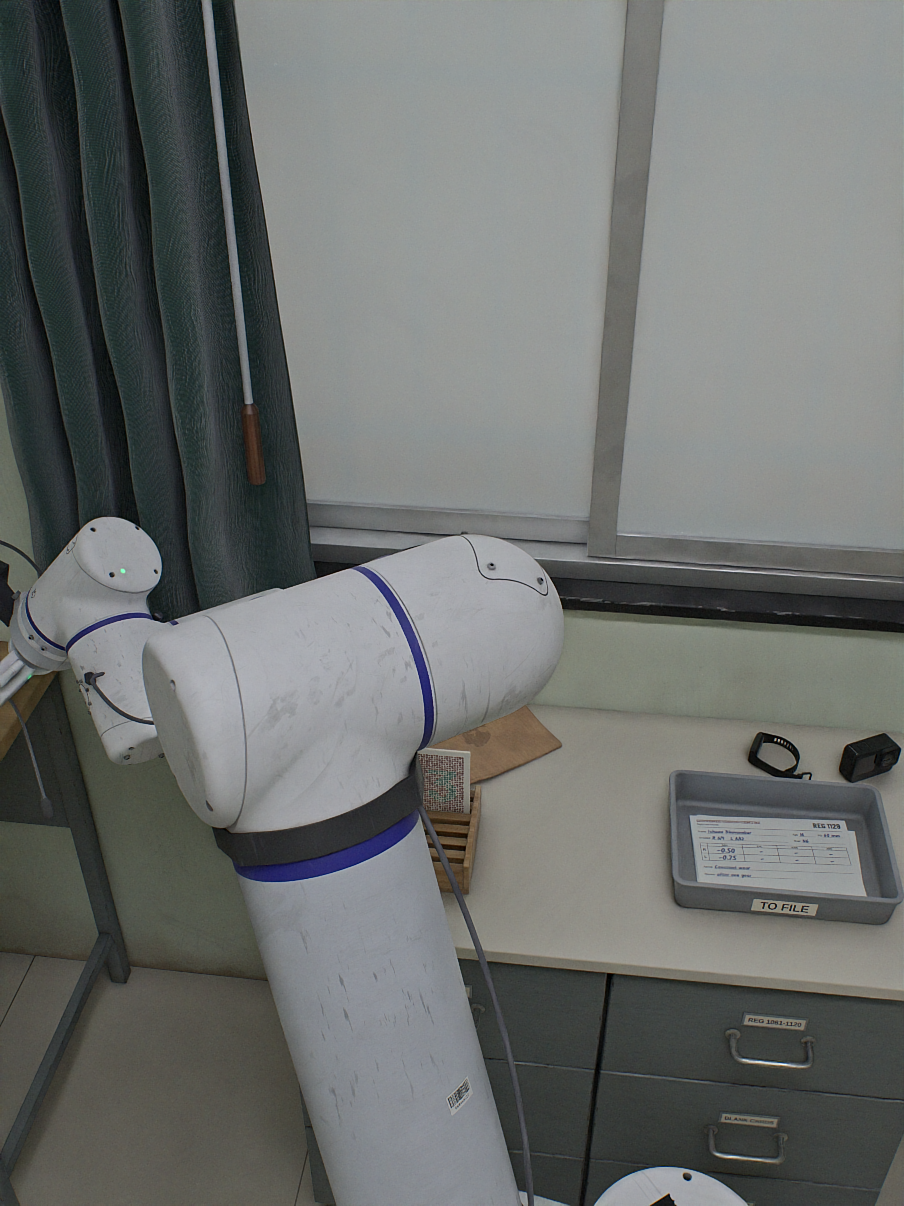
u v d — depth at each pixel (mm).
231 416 1464
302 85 1363
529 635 797
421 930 783
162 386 1407
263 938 782
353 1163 800
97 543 1269
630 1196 976
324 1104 797
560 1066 1512
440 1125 795
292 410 1422
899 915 1417
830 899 1376
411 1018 778
